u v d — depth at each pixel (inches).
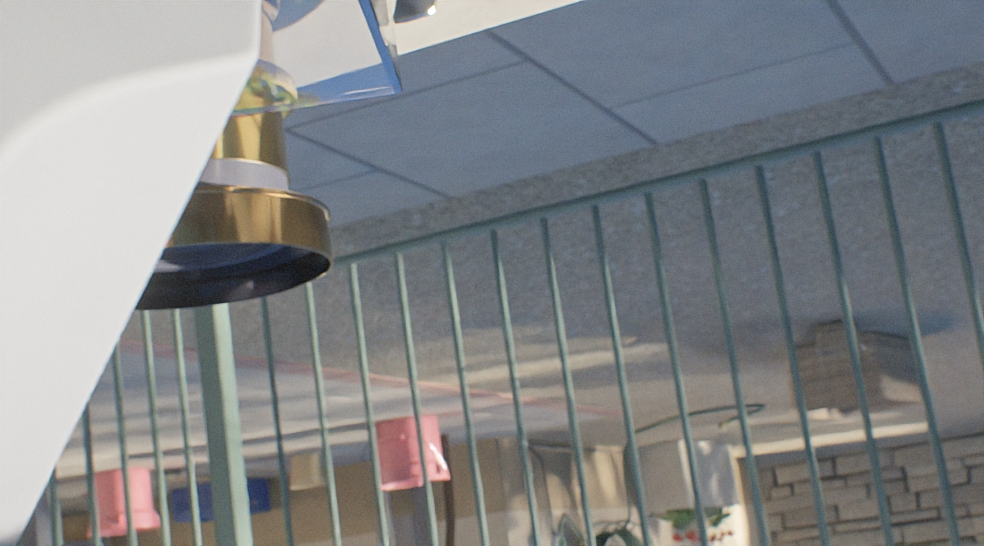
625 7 77.35
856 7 82.18
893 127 96.35
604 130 98.25
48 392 3.24
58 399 3.34
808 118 102.36
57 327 3.01
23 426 3.23
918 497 505.30
